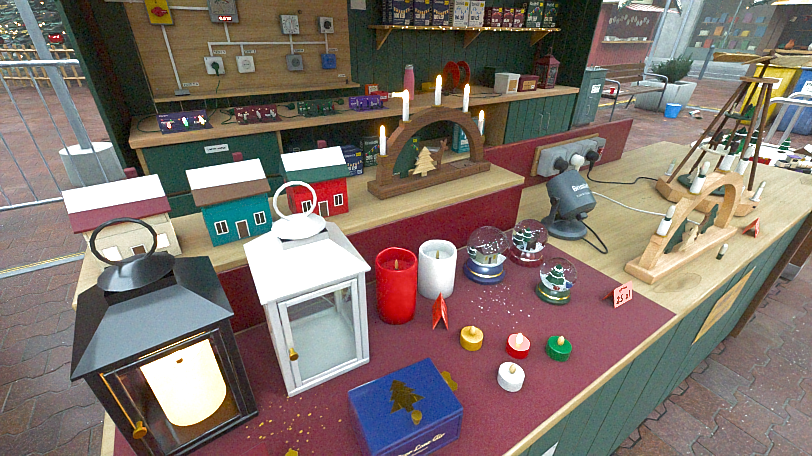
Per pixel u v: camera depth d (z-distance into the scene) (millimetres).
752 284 1349
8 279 2065
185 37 1809
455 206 797
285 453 449
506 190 875
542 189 1200
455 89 2729
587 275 783
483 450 456
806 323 1857
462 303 697
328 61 2205
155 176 538
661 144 1693
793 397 1479
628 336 629
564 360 578
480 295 719
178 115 1669
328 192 668
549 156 1120
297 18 2012
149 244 539
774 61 922
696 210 1079
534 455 632
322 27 2104
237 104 2104
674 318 675
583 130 1248
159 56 1785
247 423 482
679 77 6314
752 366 1615
